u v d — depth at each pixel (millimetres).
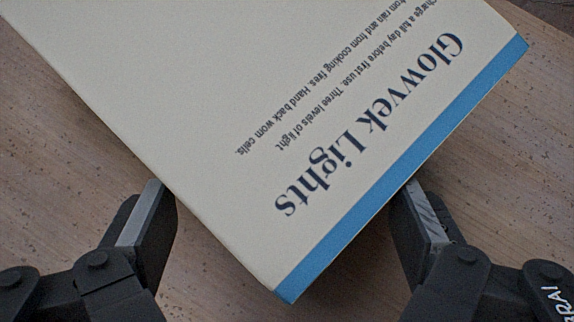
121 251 109
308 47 146
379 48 147
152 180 142
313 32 147
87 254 108
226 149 137
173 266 249
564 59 293
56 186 257
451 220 130
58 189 257
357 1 151
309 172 136
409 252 130
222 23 147
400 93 144
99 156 262
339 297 249
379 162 138
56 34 143
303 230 132
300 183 135
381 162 138
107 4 146
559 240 263
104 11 146
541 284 100
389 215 154
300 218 133
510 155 275
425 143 140
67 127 266
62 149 262
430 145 140
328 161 137
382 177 137
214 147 137
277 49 145
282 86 142
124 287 99
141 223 121
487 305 106
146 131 137
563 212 267
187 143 136
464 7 153
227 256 252
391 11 151
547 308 94
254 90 141
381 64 146
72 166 260
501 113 281
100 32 144
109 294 97
